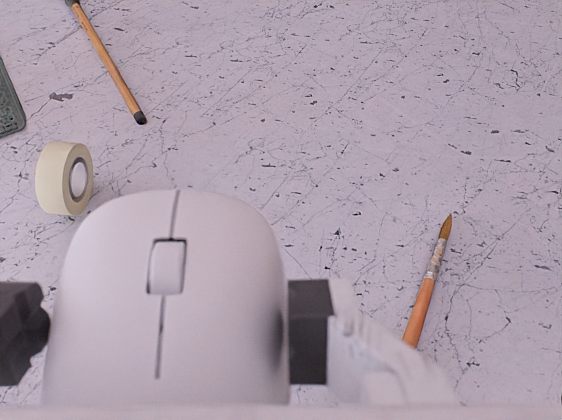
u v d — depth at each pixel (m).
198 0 0.529
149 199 0.120
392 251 0.363
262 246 0.115
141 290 0.100
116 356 0.093
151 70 0.461
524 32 0.529
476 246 0.369
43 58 0.463
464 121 0.445
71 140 0.407
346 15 0.529
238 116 0.433
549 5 0.562
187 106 0.437
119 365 0.092
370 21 0.525
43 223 0.360
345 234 0.369
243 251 0.110
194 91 0.448
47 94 0.436
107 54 0.455
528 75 0.488
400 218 0.380
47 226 0.359
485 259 0.363
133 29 0.495
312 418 0.058
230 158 0.405
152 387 0.090
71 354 0.095
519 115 0.454
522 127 0.445
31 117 0.419
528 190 0.403
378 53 0.495
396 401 0.069
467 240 0.372
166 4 0.522
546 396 0.308
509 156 0.424
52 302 0.326
